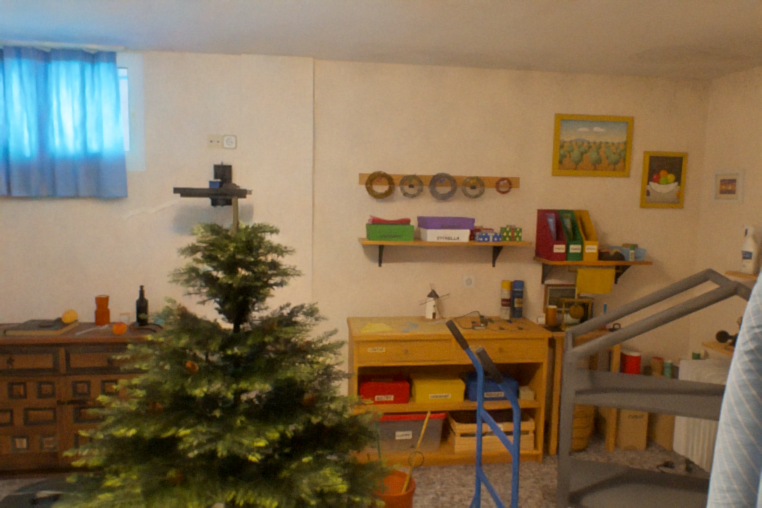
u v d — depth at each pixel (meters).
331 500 1.495
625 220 3.556
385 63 3.243
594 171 3.473
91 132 3.028
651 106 3.497
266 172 3.174
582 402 1.914
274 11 2.349
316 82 3.201
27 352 2.805
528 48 2.859
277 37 2.746
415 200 3.355
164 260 3.193
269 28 2.597
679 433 3.180
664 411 1.836
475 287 3.467
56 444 2.887
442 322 3.251
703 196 3.587
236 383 1.457
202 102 3.128
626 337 1.850
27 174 2.990
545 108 3.404
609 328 3.305
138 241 3.162
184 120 3.125
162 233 3.175
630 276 3.603
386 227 3.111
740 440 0.565
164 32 2.698
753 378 0.555
